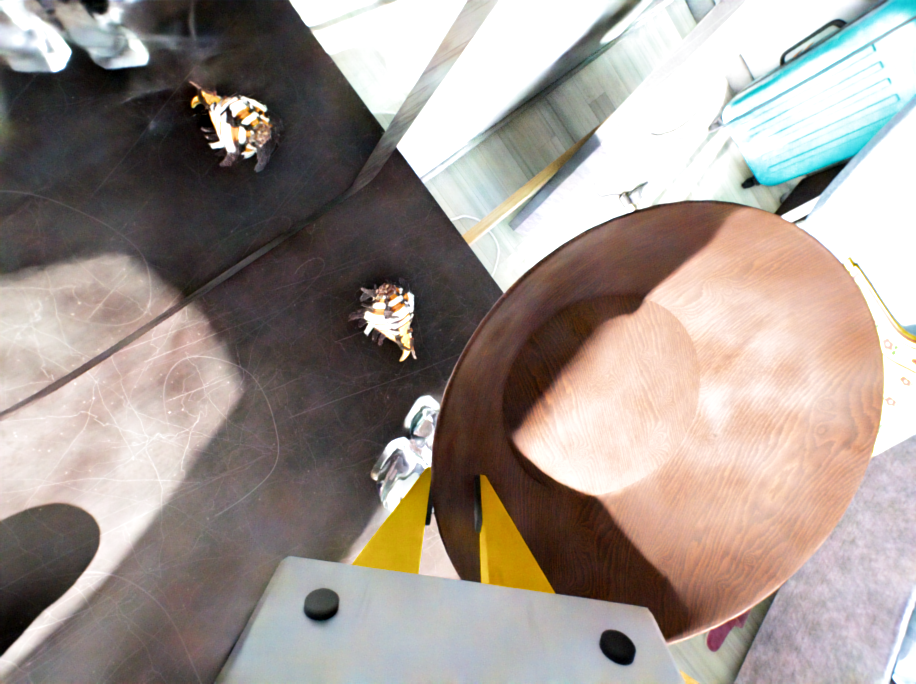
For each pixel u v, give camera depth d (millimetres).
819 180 1952
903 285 787
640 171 1812
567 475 241
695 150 1940
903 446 1978
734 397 238
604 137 1113
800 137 1766
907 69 1537
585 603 102
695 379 243
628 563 234
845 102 1637
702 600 223
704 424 247
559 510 239
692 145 1936
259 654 81
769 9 792
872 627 1603
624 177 1778
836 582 1725
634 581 229
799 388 222
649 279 216
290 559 102
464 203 1507
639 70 1859
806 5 1797
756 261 197
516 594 102
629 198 1766
